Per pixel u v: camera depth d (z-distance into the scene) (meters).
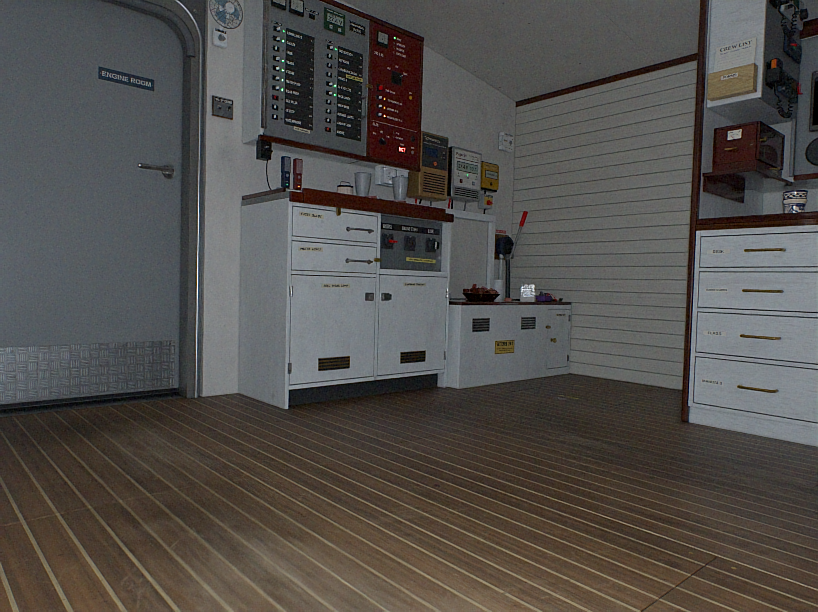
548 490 1.540
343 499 1.436
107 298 2.453
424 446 1.928
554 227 3.769
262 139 2.575
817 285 2.044
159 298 2.593
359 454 1.817
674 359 3.196
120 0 2.334
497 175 3.796
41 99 2.265
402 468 1.691
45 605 0.940
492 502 1.443
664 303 3.236
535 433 2.141
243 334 2.706
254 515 1.323
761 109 2.379
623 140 3.412
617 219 3.442
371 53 2.949
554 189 3.768
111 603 0.951
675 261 3.190
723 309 2.276
